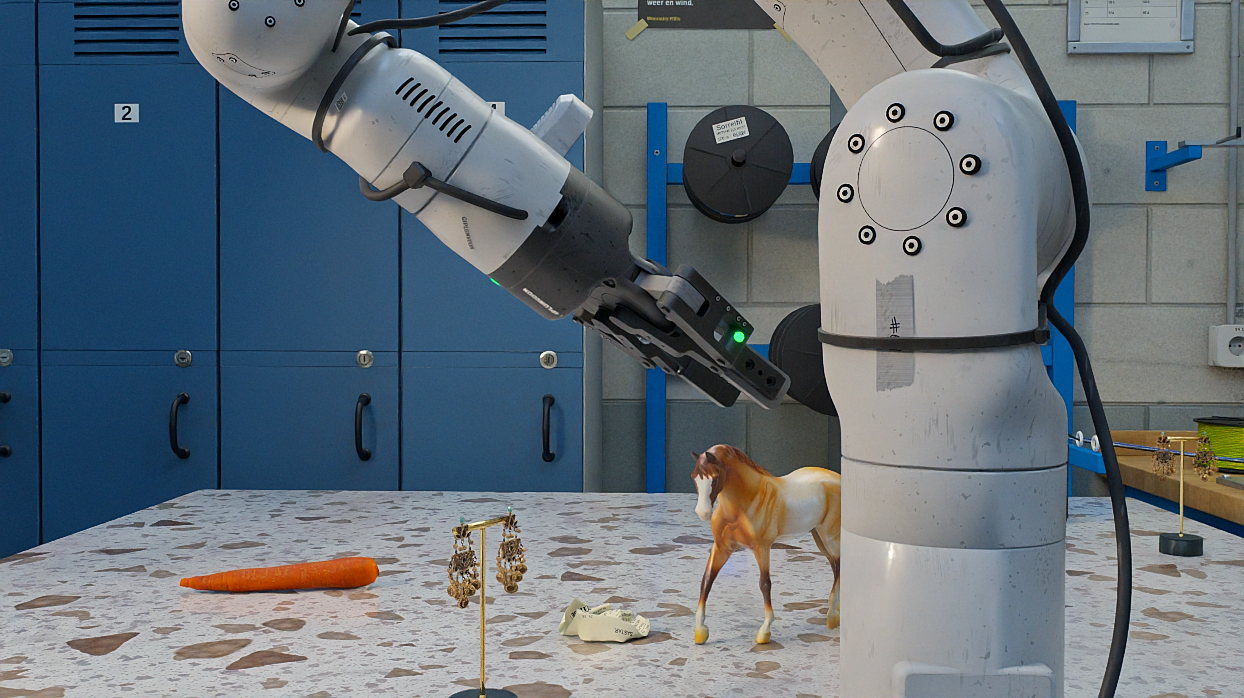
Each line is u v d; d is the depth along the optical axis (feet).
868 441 1.553
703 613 2.882
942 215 1.470
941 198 1.469
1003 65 1.689
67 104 6.268
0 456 6.324
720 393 2.276
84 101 6.263
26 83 6.276
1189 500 6.284
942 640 1.490
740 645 2.882
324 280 6.227
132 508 6.298
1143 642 2.922
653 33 7.820
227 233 6.245
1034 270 1.447
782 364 6.596
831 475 3.008
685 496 5.426
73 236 6.281
